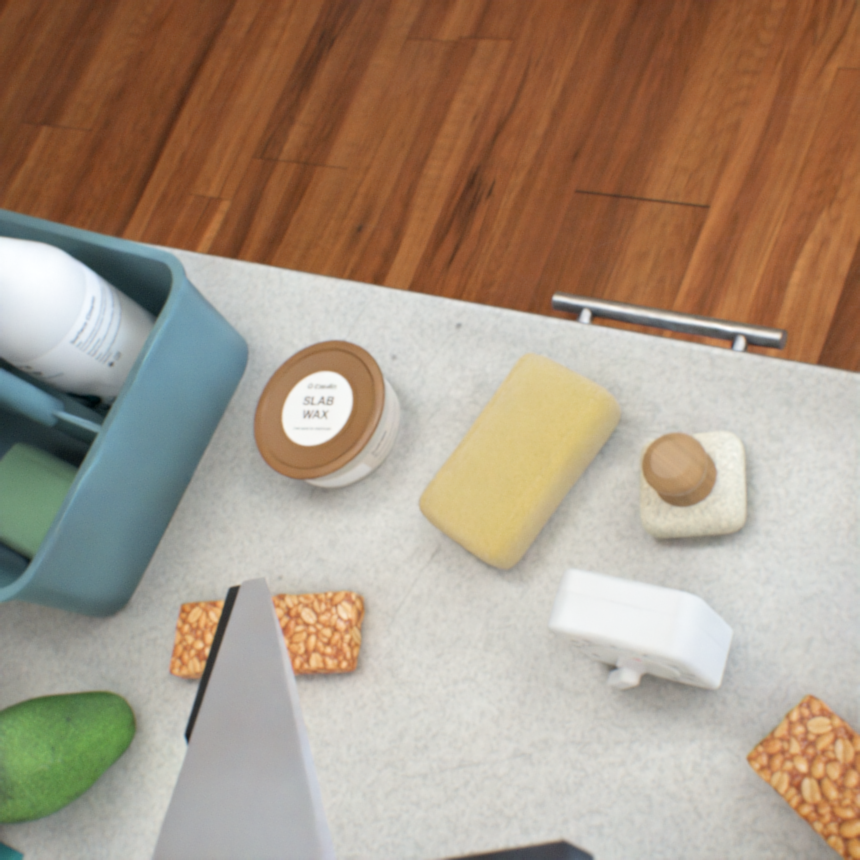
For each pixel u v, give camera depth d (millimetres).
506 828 612
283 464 715
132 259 760
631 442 661
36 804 677
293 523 739
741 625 598
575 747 612
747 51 1633
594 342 695
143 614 764
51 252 724
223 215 1956
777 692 579
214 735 130
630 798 591
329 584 712
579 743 612
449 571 680
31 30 2388
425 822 632
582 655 628
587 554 648
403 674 669
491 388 713
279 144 1961
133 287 818
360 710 672
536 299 1632
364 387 712
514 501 644
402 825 636
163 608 758
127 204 2069
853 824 530
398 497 713
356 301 783
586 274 1612
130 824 710
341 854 645
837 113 1538
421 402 731
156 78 2162
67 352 731
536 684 633
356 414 707
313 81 1981
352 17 1998
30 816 682
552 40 1791
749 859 557
